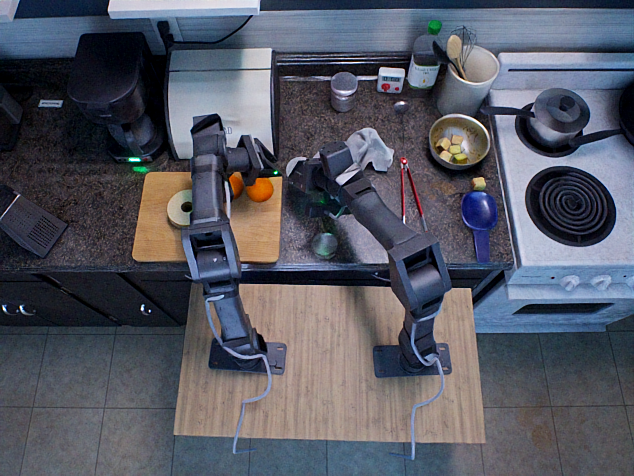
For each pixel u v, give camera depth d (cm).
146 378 202.8
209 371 119.0
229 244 86.4
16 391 201.5
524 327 184.0
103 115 117.1
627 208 129.1
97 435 194.2
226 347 105.2
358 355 119.8
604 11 126.6
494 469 186.5
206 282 90.5
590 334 206.2
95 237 128.7
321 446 191.2
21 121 142.9
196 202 89.9
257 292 126.6
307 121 142.0
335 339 121.4
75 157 138.8
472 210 129.0
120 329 211.2
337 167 104.0
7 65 143.6
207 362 119.8
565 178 131.8
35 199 133.7
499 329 184.0
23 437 194.3
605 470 185.3
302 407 115.2
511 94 144.6
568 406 194.9
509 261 123.7
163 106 137.6
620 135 138.3
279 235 125.9
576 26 131.9
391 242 86.4
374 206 95.5
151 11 95.0
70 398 200.1
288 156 137.4
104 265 125.6
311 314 124.1
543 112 130.6
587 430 191.2
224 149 100.6
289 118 142.5
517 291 135.2
